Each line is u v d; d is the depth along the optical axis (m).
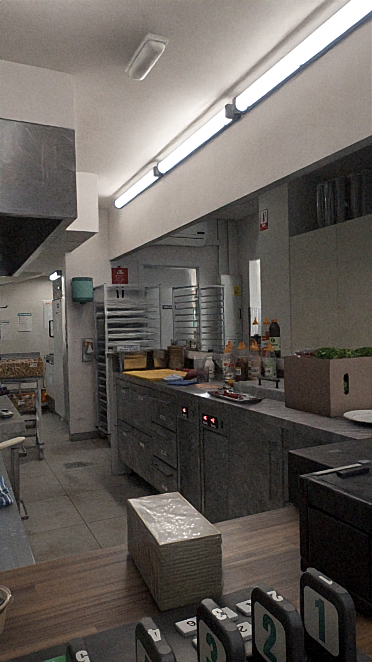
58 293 6.162
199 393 2.701
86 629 0.533
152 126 3.293
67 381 5.472
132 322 5.215
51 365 6.743
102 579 0.638
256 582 0.621
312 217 4.521
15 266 5.444
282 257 4.495
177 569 0.567
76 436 5.433
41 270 7.001
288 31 2.259
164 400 3.131
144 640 0.341
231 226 6.248
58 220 2.769
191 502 2.818
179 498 0.709
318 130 2.296
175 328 5.861
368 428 1.716
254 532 0.770
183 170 3.678
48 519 3.217
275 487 2.031
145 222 4.460
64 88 2.569
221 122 2.997
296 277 4.316
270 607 0.379
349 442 0.931
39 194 2.515
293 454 0.863
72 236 4.469
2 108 2.437
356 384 1.991
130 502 0.698
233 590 0.604
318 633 0.406
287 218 4.409
